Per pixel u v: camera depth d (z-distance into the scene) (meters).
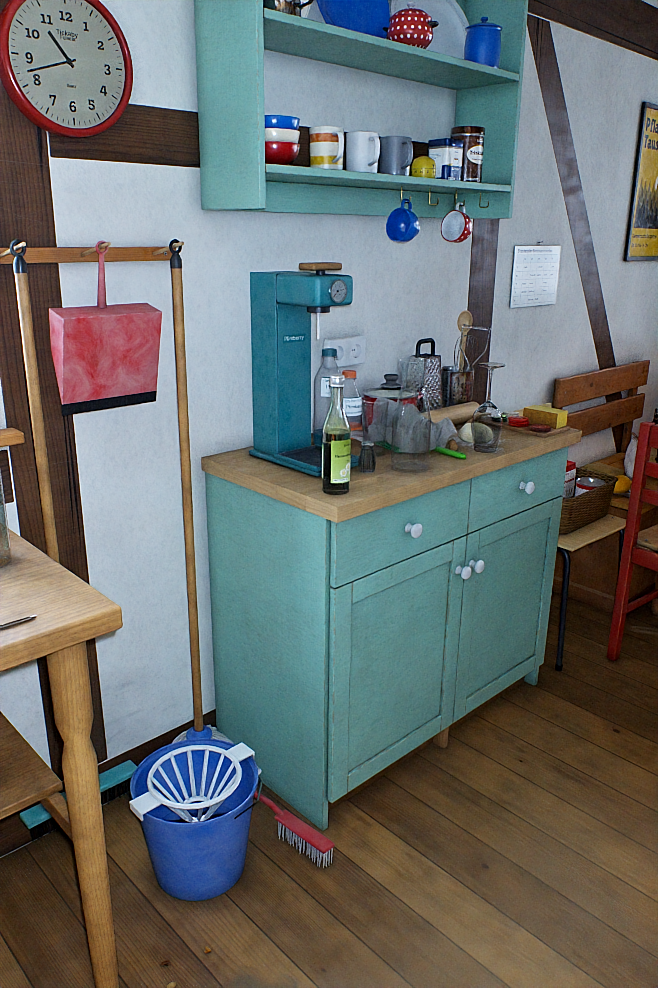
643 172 3.098
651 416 3.735
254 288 1.801
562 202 2.759
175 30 1.606
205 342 1.850
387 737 1.971
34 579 1.235
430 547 1.884
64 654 1.140
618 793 2.031
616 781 2.077
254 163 1.583
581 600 3.102
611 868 1.786
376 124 2.057
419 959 1.556
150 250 1.674
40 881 1.734
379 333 2.262
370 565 1.738
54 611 1.131
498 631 2.239
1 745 1.485
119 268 1.651
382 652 1.865
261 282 1.777
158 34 1.583
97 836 1.267
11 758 1.448
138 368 1.620
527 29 2.394
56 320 1.476
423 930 1.622
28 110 1.414
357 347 2.206
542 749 2.207
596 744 2.230
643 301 3.384
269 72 1.789
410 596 1.889
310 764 1.872
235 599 1.962
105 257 1.607
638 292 3.331
